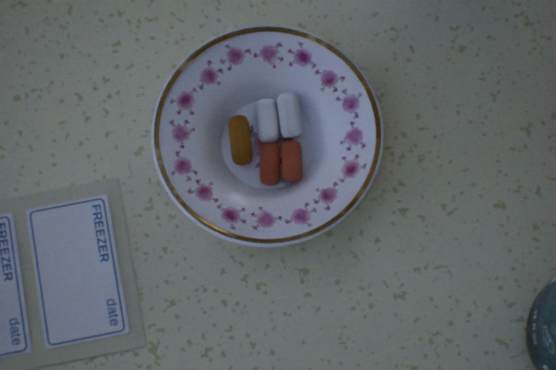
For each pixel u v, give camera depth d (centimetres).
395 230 47.6
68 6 50.3
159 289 46.8
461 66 49.7
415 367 46.0
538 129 48.9
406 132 48.8
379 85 49.4
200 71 47.3
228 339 46.2
